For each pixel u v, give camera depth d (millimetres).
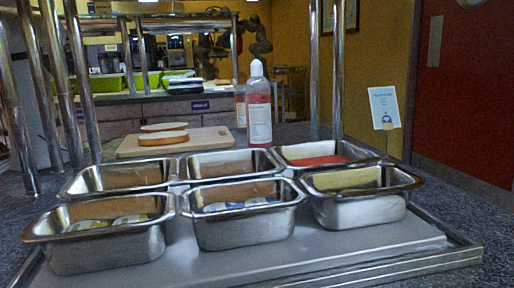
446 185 711
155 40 5711
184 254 453
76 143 740
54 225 451
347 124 3682
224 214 419
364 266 418
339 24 805
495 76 1939
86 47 5663
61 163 898
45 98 848
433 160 2506
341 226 485
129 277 411
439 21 2310
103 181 638
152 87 2702
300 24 4785
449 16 2222
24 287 430
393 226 500
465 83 2151
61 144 989
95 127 893
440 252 440
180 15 2455
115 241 411
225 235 445
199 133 1189
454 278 429
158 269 424
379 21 2901
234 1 6019
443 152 2400
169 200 466
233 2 6019
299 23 4820
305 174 540
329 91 4053
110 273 420
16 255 524
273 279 424
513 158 1882
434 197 658
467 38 2101
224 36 3358
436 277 432
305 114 4744
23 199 737
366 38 3131
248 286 413
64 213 463
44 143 940
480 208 606
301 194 466
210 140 1086
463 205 620
